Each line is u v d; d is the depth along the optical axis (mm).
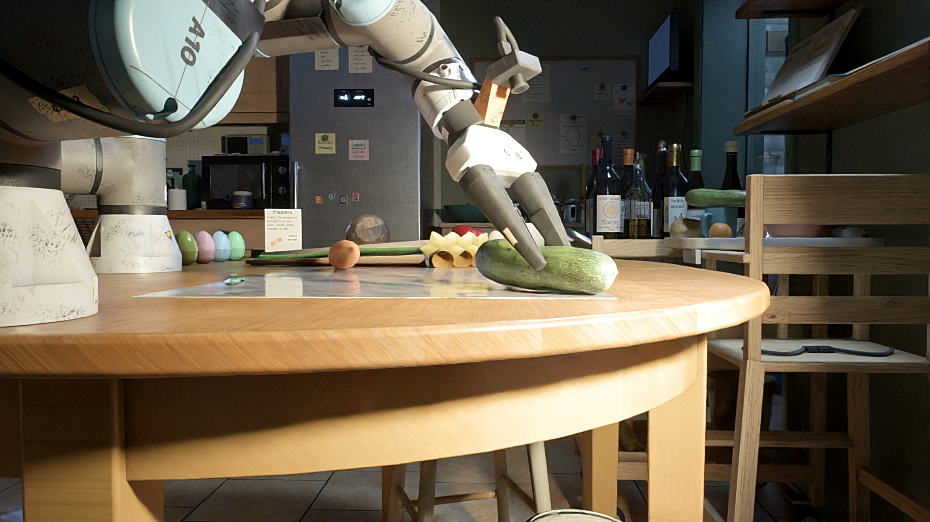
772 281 3361
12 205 401
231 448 434
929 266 1233
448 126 648
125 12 323
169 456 430
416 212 3058
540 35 3660
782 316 1248
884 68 1211
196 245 1186
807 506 2007
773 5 1851
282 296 568
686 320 498
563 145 3670
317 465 445
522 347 415
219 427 433
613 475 1346
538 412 509
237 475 436
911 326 1539
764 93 3105
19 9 347
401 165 3053
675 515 758
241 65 382
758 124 1796
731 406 1985
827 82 1433
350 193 3068
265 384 436
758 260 1240
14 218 400
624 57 3631
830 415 1912
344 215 3073
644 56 3641
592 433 1333
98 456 420
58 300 411
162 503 477
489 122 644
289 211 1417
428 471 1294
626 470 1786
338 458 449
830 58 1621
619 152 3658
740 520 1193
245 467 436
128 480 431
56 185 437
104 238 936
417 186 3053
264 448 437
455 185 3714
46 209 419
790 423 2158
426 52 662
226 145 3596
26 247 405
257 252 1570
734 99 3112
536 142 3676
